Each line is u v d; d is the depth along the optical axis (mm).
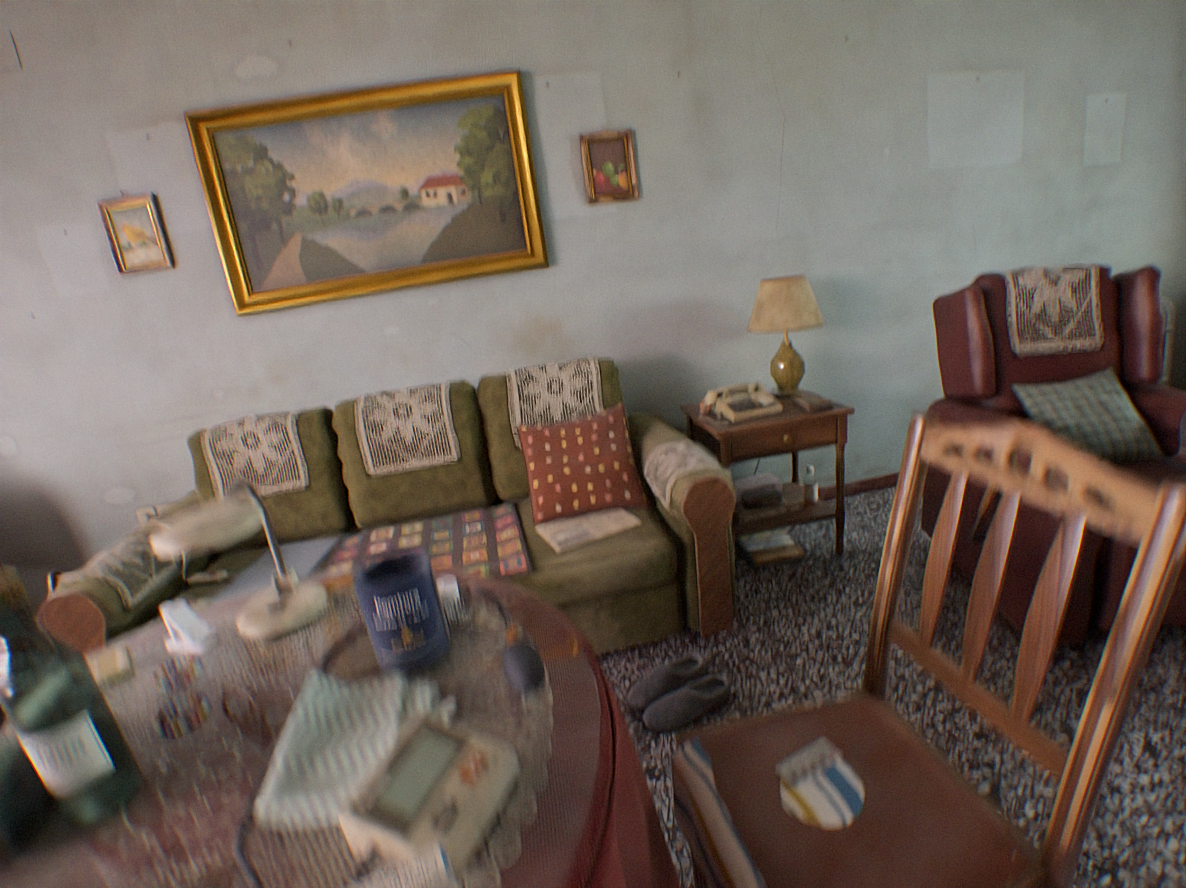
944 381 1998
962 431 762
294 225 2043
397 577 751
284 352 2164
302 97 1909
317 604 870
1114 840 1015
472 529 1881
